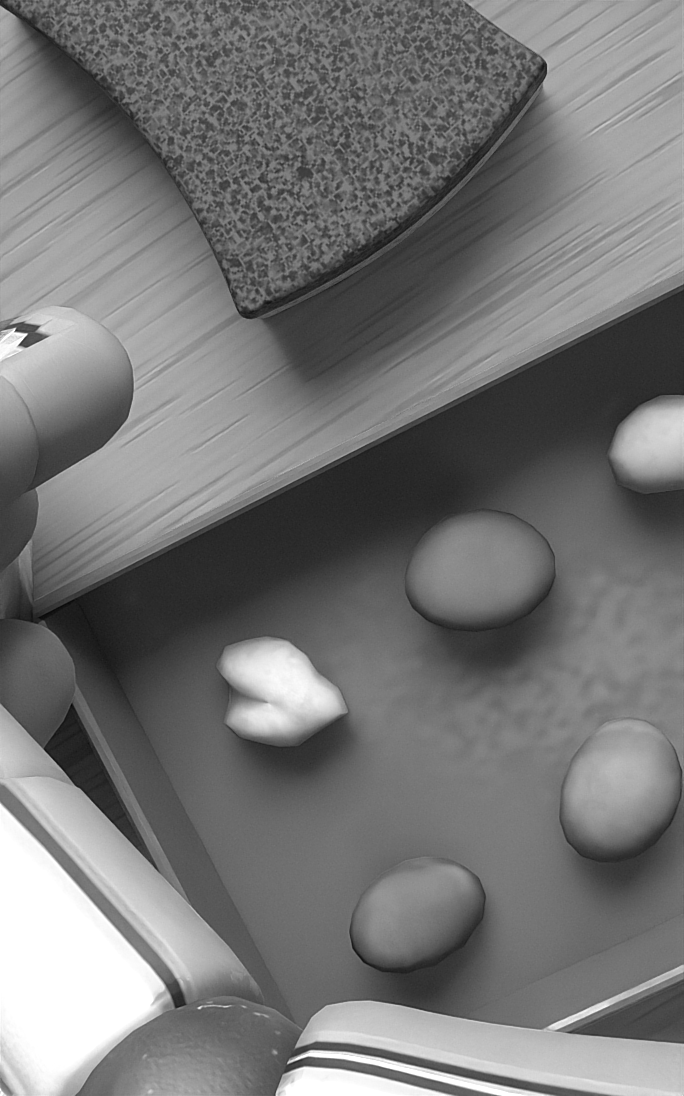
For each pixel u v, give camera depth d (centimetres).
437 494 32.9
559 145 32.2
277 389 33.2
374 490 33.0
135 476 33.7
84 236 33.3
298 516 33.1
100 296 33.3
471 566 31.3
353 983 34.0
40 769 10.2
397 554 33.0
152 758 33.5
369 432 30.2
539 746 33.2
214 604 33.5
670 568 32.6
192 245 33.1
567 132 32.2
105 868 9.4
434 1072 8.2
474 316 32.7
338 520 33.1
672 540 32.5
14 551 19.6
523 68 29.5
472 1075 8.2
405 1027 8.5
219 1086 8.3
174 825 32.8
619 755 31.5
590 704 33.0
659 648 32.8
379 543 33.1
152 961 8.9
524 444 32.6
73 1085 8.5
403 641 33.2
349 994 34.1
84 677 31.8
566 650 32.9
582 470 32.6
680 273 29.4
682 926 32.6
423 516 32.9
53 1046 8.6
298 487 33.1
